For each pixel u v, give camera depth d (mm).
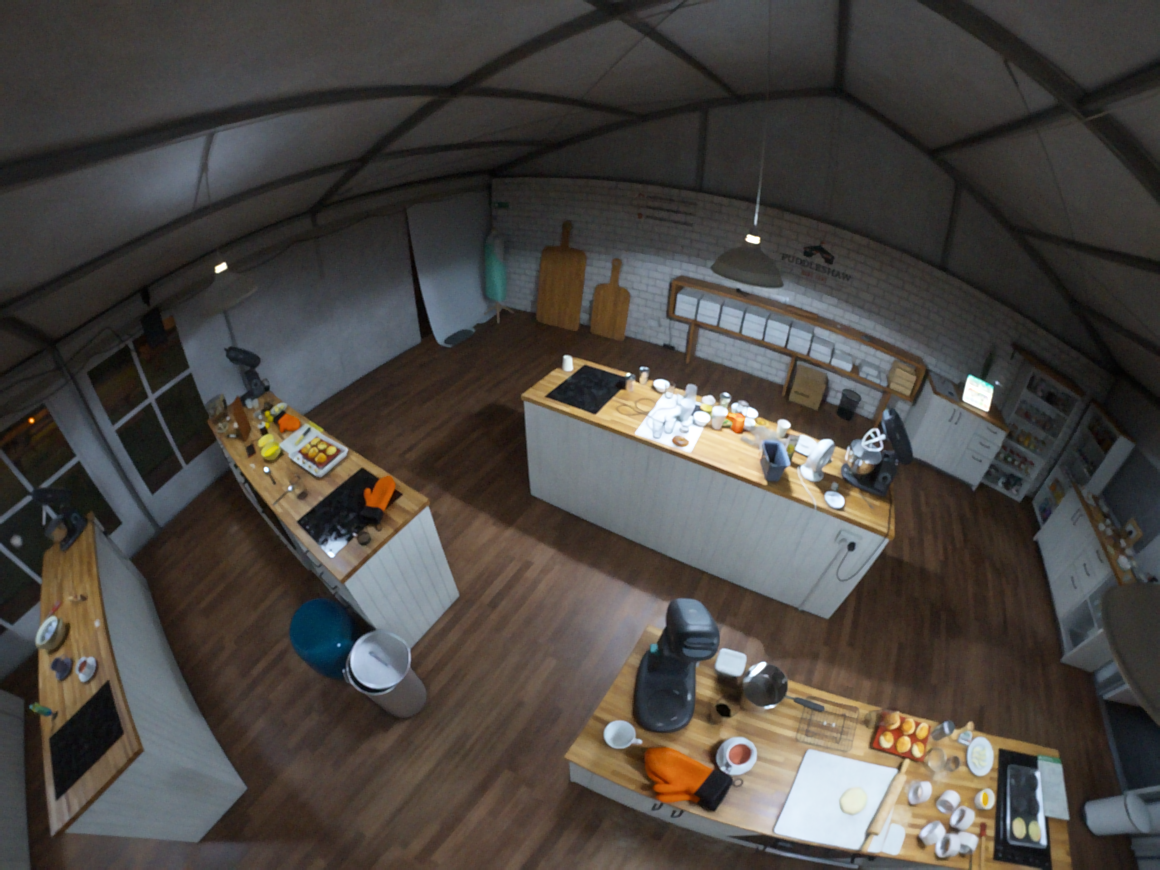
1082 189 810
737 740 1193
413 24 986
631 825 1554
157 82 465
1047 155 872
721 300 4661
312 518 1910
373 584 1889
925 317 3453
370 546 1823
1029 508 3219
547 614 2605
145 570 2243
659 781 1080
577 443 2826
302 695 1913
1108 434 1982
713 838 1451
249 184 1753
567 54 1824
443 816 1516
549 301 5771
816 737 1165
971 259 2841
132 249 1213
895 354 3658
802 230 3770
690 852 1396
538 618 2578
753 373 5064
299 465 2218
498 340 5533
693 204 4236
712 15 1360
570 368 3085
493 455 3764
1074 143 633
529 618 2575
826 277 3922
